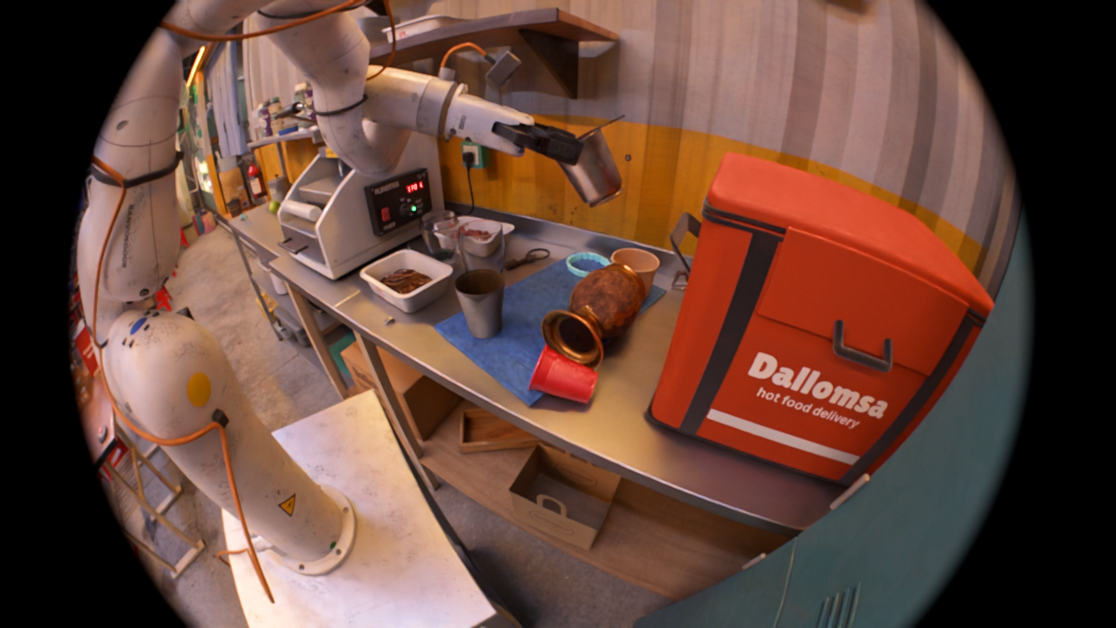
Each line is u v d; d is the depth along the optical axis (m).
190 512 0.804
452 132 0.368
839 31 0.360
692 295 0.336
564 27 0.454
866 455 0.293
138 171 0.086
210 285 2.406
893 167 0.415
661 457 0.409
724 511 0.352
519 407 0.477
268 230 1.155
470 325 0.572
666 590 0.707
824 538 0.211
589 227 0.892
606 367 0.544
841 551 0.174
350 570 0.272
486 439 1.109
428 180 0.862
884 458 0.279
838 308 0.246
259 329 1.915
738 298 0.301
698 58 0.552
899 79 0.316
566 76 0.617
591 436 0.438
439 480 1.223
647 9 0.513
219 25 0.104
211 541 0.749
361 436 0.423
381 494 0.357
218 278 2.513
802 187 0.336
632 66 0.598
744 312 0.305
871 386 0.261
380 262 0.719
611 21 0.571
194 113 3.623
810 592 0.178
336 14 0.207
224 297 2.235
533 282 0.742
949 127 0.294
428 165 0.877
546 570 0.958
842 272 0.230
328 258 0.702
